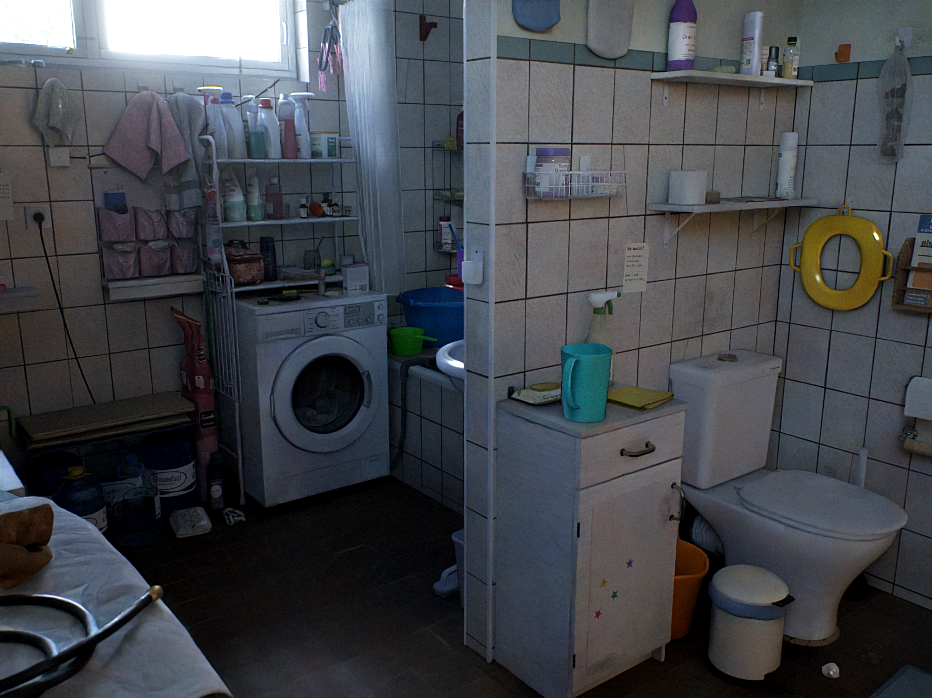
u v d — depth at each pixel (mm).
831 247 2840
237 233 3658
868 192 2714
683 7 2325
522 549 2293
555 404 2254
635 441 2175
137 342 3485
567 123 2261
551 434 2129
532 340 2332
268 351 3309
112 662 991
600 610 2215
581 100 2277
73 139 3197
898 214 2649
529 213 2239
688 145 2578
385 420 3713
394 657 2492
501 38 2078
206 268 3414
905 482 2752
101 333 3391
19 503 1419
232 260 3384
